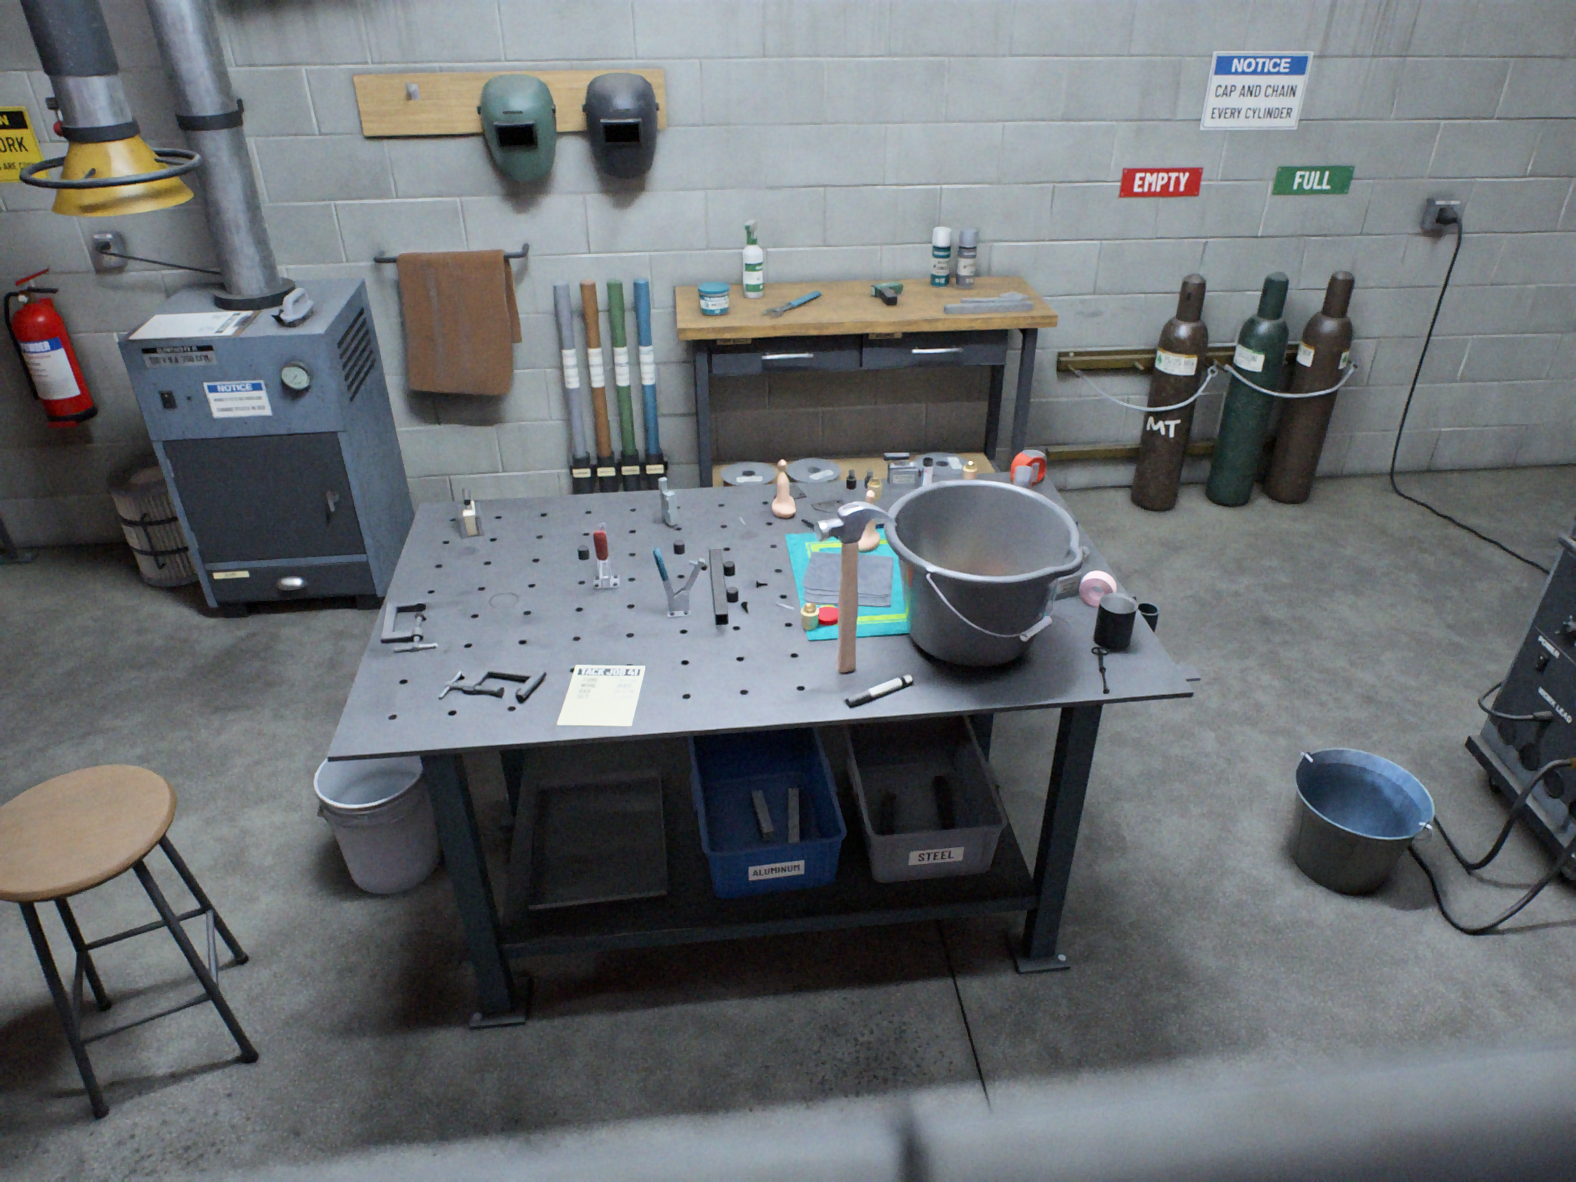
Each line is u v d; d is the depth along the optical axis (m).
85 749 3.100
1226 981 2.459
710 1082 2.244
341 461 3.392
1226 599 3.803
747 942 2.549
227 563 3.533
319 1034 2.329
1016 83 3.609
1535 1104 0.198
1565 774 2.618
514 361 3.912
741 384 4.068
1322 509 4.371
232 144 3.146
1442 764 3.080
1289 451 4.300
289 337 3.166
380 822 2.527
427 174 3.536
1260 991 2.436
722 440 4.182
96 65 2.477
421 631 2.078
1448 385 4.445
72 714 3.232
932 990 2.438
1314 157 3.865
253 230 3.278
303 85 3.350
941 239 3.728
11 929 2.556
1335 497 4.460
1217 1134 0.193
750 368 3.611
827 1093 2.225
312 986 2.432
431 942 2.539
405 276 3.589
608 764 2.745
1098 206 3.869
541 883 2.409
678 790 2.667
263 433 3.313
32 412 3.788
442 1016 2.371
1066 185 3.814
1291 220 3.982
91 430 3.849
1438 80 3.769
